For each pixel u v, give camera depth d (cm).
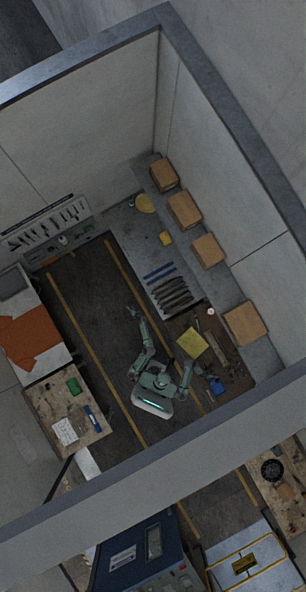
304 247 173.7
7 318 411.7
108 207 409.7
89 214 392.7
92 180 320.8
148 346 339.4
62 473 382.9
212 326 406.2
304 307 208.4
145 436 486.6
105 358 490.3
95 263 495.0
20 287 413.2
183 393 357.1
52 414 402.3
